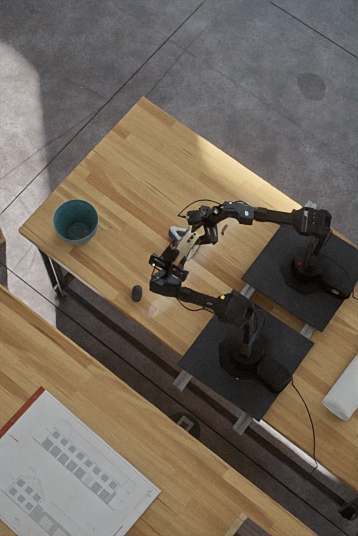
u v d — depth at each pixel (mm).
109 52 4912
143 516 3292
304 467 4105
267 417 3425
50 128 4740
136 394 3457
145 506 3297
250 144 4707
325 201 4590
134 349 4305
